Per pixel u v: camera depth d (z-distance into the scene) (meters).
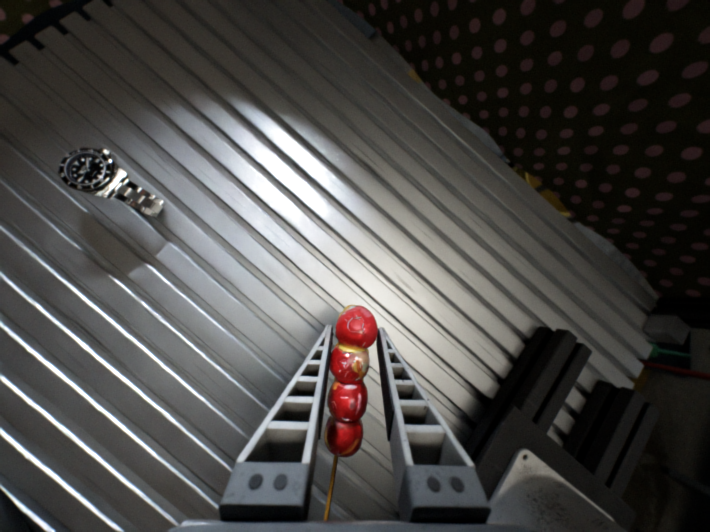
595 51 0.218
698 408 1.406
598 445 0.270
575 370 0.269
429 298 0.298
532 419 0.261
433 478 0.085
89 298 0.248
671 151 0.235
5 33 0.263
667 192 0.255
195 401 0.246
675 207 0.263
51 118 0.262
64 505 0.219
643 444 0.269
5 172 0.249
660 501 1.291
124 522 0.229
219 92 0.294
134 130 0.285
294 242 0.283
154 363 0.245
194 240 0.267
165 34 0.294
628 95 0.221
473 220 0.322
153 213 0.238
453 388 0.287
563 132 0.275
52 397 0.229
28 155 0.265
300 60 0.316
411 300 0.302
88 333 0.240
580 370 0.270
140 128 0.275
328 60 0.323
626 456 0.265
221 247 0.271
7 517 0.204
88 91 0.283
